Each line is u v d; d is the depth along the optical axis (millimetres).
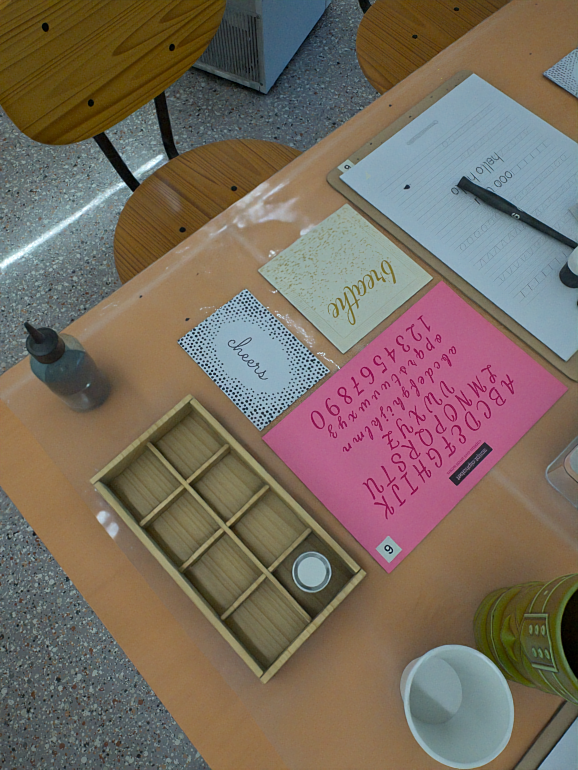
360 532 494
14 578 1205
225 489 503
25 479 514
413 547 489
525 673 378
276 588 472
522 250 595
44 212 1558
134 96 865
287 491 509
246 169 1012
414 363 553
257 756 434
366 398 539
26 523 1247
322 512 502
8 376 552
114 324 572
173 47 858
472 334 564
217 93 1719
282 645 456
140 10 789
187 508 497
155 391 545
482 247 597
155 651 461
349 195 626
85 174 1606
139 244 954
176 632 466
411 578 481
